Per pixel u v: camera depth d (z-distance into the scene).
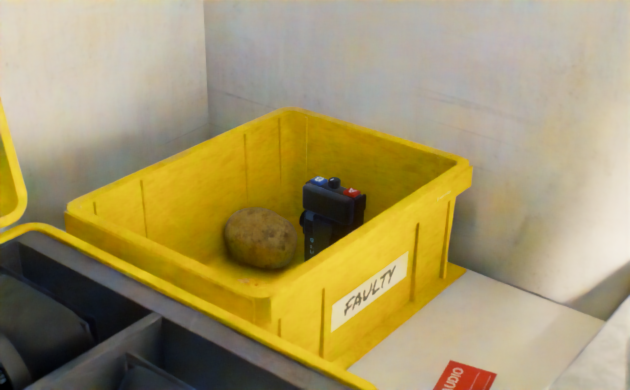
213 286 0.875
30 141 1.211
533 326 1.101
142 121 1.362
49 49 1.192
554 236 1.145
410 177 1.170
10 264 0.951
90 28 1.235
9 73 1.155
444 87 1.170
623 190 1.064
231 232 1.183
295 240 1.190
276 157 1.266
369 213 1.233
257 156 1.233
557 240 1.144
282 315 0.870
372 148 1.194
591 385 0.751
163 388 0.757
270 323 0.859
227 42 1.387
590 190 1.091
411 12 1.161
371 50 1.222
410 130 1.228
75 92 1.247
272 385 0.763
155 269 0.926
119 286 0.874
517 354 1.052
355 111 1.277
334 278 0.926
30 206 1.242
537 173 1.128
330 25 1.251
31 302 0.870
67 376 0.757
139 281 0.884
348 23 1.230
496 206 1.184
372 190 1.217
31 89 1.188
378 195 1.213
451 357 1.046
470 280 1.192
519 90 1.103
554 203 1.128
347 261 0.937
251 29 1.346
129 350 0.809
